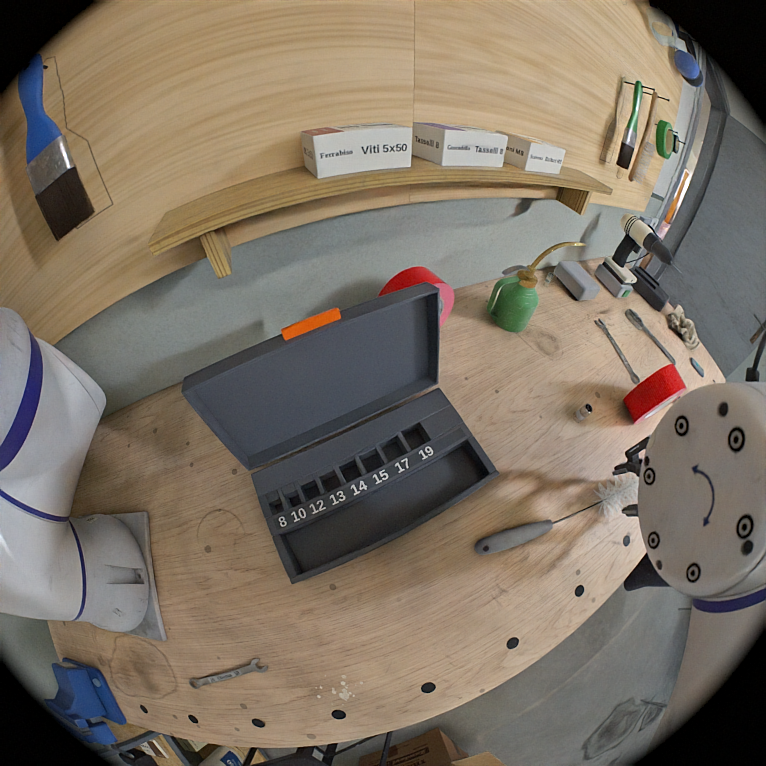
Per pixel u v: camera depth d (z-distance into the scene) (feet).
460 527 1.016
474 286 1.854
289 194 0.643
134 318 1.020
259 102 0.545
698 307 3.179
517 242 1.690
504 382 1.402
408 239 1.381
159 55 0.239
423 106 0.721
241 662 0.664
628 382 1.367
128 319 1.004
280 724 0.481
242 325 1.388
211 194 0.712
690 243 2.821
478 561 0.928
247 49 0.367
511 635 0.720
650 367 1.428
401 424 1.185
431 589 0.879
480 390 1.380
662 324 1.702
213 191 0.728
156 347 1.210
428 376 1.310
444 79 0.629
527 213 1.488
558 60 0.507
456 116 0.780
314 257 1.258
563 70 0.555
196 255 0.883
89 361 1.011
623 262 1.712
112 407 1.319
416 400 1.248
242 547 0.972
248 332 1.444
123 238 0.663
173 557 0.908
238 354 0.825
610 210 1.697
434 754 1.076
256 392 0.944
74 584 0.411
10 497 0.272
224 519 1.037
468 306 1.733
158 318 1.098
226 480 1.140
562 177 0.875
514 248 1.732
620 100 0.648
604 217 1.756
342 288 1.485
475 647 0.713
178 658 0.609
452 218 1.358
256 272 1.185
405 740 1.535
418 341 1.156
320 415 1.156
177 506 1.051
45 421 0.432
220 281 1.131
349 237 1.243
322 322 0.853
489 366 1.462
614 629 2.060
